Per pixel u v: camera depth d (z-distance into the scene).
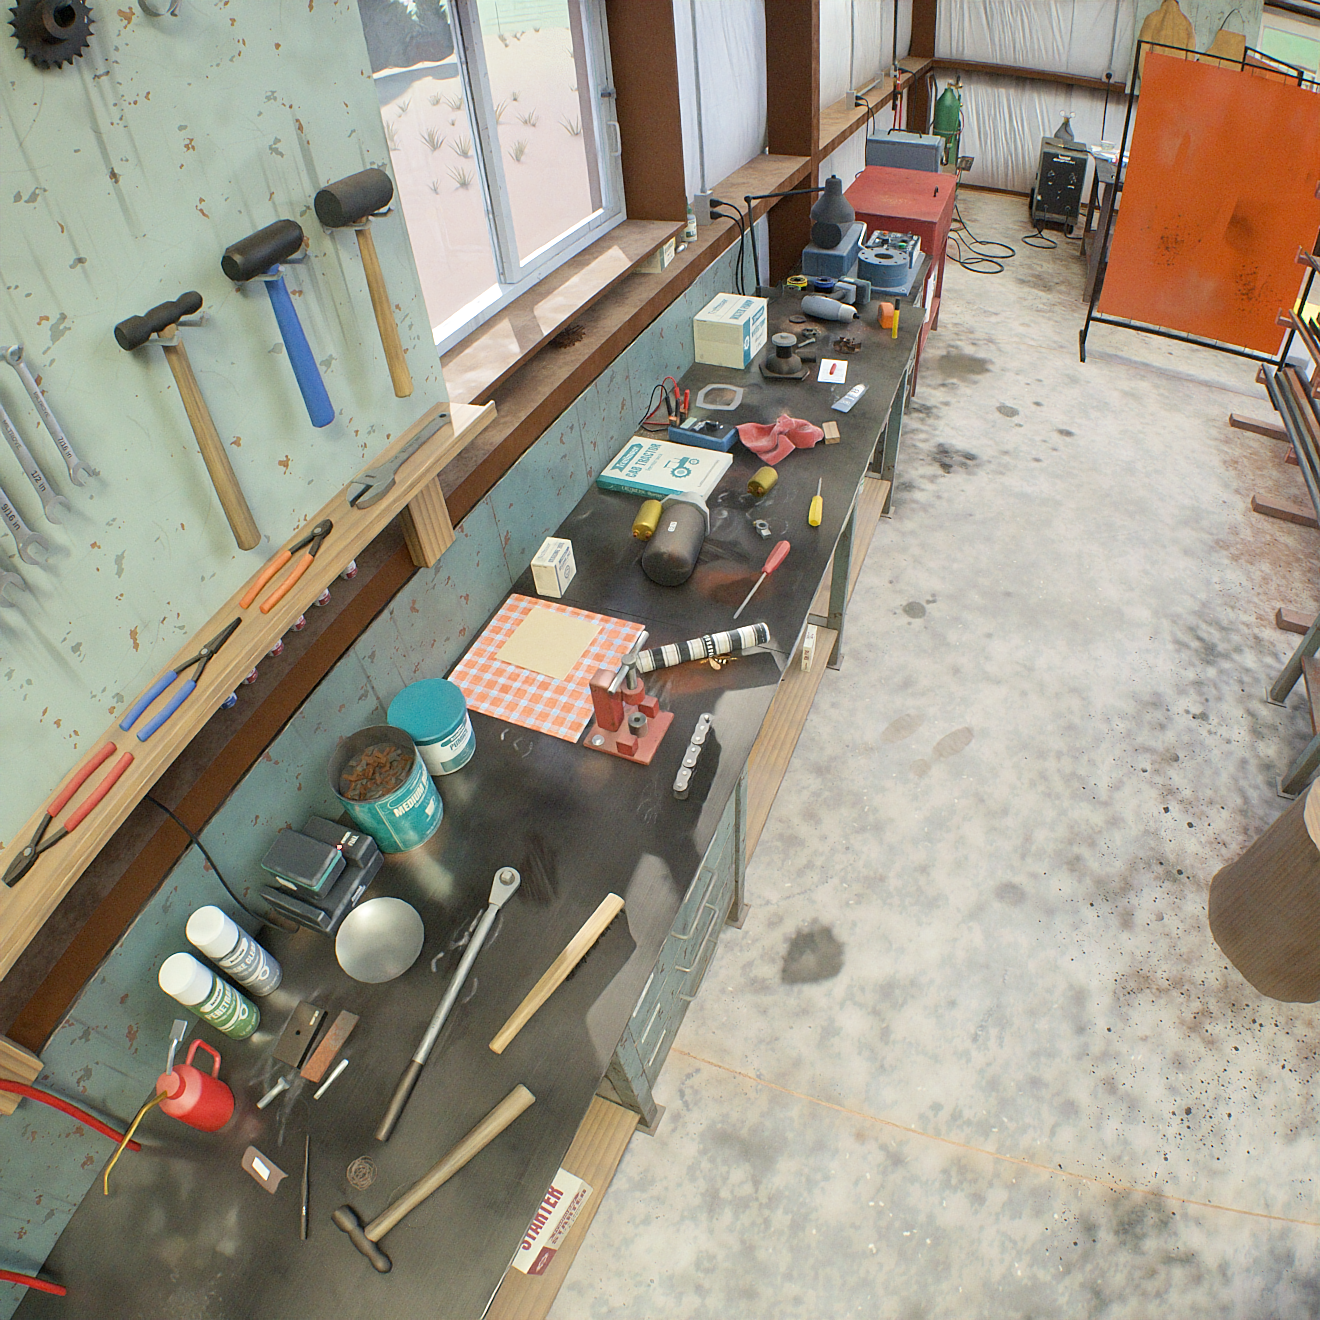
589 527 1.905
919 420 3.788
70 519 0.741
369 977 1.164
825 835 2.306
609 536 1.875
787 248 3.475
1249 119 2.983
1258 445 3.546
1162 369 4.108
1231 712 2.447
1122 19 4.970
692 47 2.259
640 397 2.152
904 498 3.361
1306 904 1.606
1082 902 2.067
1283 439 3.564
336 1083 1.066
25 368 0.625
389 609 1.397
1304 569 2.898
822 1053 1.876
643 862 1.296
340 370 1.065
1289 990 1.748
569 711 1.523
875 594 2.971
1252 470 3.396
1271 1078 1.637
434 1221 0.929
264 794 1.199
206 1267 0.872
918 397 3.943
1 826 0.727
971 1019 1.889
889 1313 1.435
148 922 1.011
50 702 0.766
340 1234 0.915
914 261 3.163
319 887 1.168
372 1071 1.079
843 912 2.136
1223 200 3.334
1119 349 4.284
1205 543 3.047
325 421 1.003
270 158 0.831
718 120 2.638
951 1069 1.808
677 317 2.241
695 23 2.014
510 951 1.204
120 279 0.711
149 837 1.005
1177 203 3.470
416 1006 1.148
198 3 0.654
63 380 0.688
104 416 0.747
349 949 1.203
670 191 2.084
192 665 0.906
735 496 1.944
